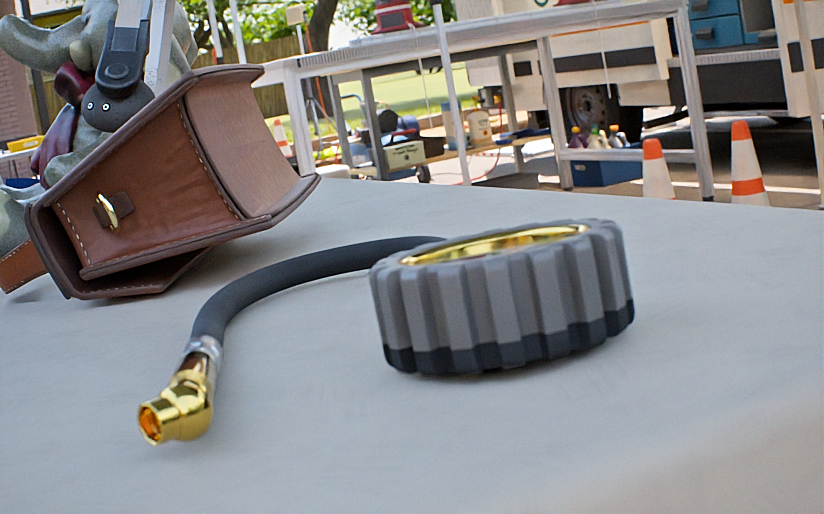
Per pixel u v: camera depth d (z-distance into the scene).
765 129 7.687
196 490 0.258
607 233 0.309
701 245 0.430
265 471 0.264
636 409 0.261
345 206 0.755
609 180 6.212
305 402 0.316
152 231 0.533
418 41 4.468
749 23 5.695
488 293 0.299
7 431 0.336
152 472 0.276
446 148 6.814
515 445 0.252
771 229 0.435
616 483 0.239
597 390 0.280
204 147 0.520
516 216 0.582
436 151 6.500
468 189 0.729
